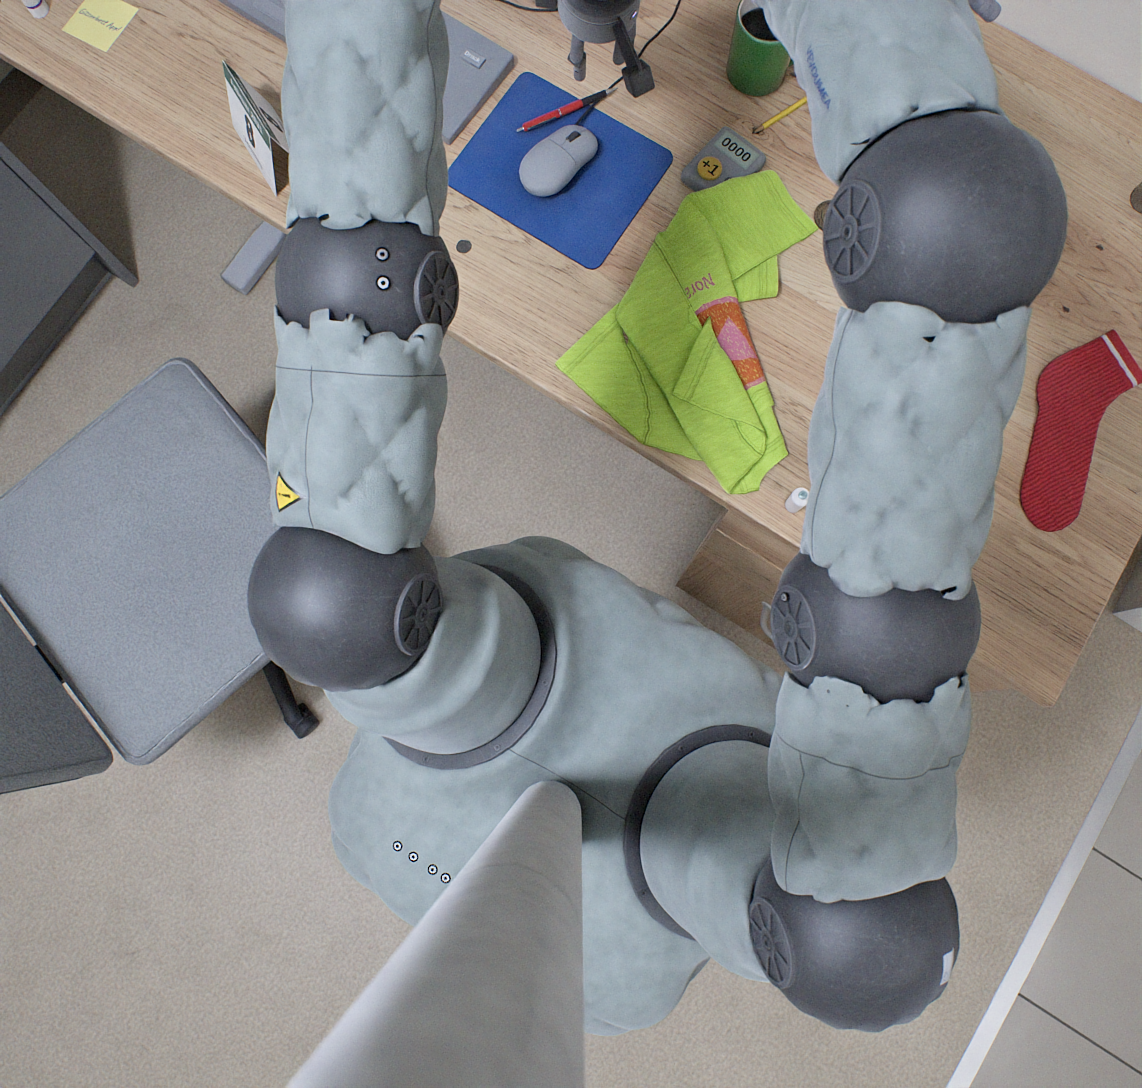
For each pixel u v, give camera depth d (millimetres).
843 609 418
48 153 1920
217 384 1810
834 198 378
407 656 523
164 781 1654
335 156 456
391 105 454
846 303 395
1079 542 984
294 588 489
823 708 436
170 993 1579
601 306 1043
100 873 1621
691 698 684
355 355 474
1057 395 1014
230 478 1284
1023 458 1004
